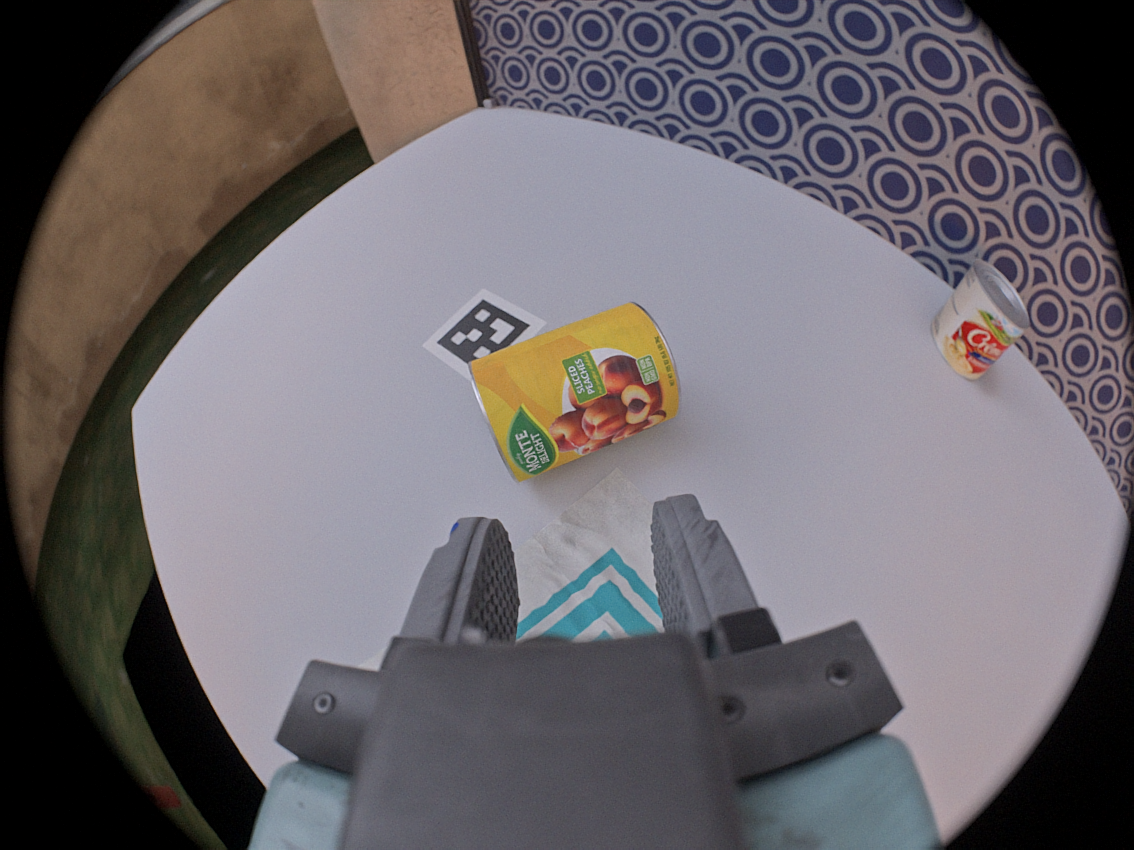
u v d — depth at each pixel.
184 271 2.192
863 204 0.334
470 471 0.260
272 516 0.254
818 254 0.331
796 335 0.288
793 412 0.258
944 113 0.174
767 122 0.341
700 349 0.288
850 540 0.212
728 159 0.420
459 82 0.660
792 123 0.320
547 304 0.321
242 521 0.253
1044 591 0.142
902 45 0.150
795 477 0.237
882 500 0.220
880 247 0.337
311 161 2.638
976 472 0.213
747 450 0.249
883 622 0.182
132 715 0.599
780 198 0.379
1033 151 0.107
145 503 0.268
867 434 0.243
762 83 0.302
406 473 0.263
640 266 0.333
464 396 0.287
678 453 0.253
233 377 0.330
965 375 0.250
